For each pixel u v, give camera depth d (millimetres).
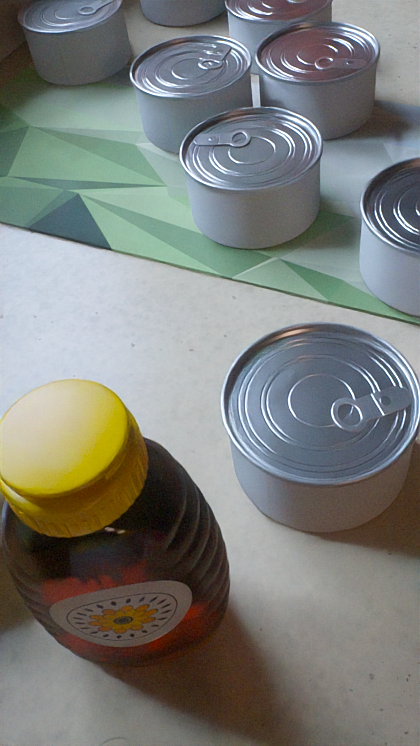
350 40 495
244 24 537
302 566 299
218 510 320
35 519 184
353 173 467
